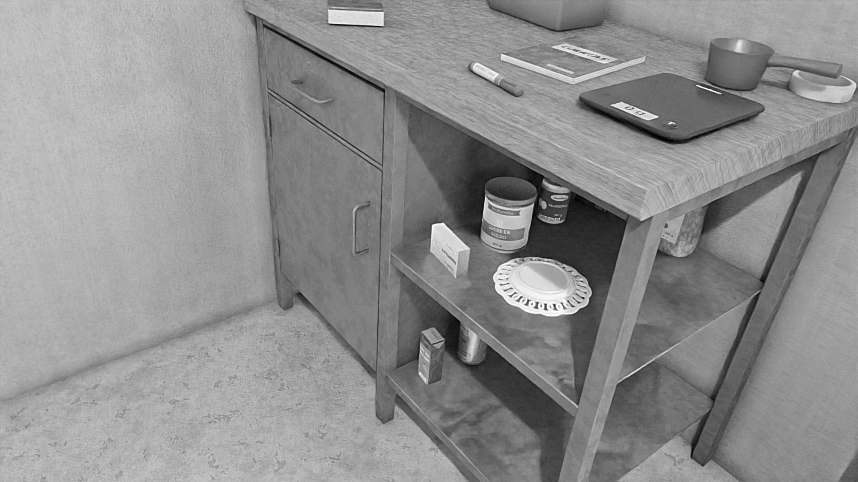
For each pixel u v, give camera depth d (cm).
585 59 105.9
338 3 118.5
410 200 123.5
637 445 129.3
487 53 109.1
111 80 131.5
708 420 140.6
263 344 170.4
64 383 154.7
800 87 100.0
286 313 181.7
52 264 141.4
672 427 133.9
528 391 140.0
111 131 136.1
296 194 151.4
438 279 118.2
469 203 134.7
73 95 128.4
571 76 97.8
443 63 102.9
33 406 148.2
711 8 117.9
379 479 137.6
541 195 135.2
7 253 134.6
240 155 157.4
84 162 135.6
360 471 138.9
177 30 134.9
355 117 119.9
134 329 161.7
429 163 122.1
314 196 143.6
